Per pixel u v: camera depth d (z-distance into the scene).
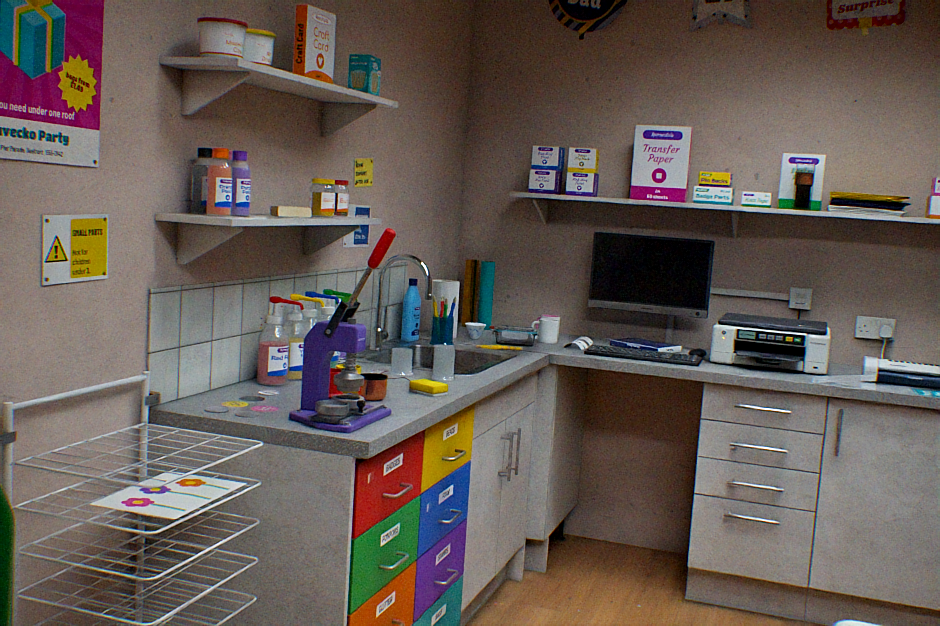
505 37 4.521
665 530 4.478
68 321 2.278
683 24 4.269
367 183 3.671
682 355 3.946
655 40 4.311
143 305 2.525
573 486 4.479
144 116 2.458
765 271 4.247
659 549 4.494
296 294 3.054
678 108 4.305
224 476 2.454
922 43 3.982
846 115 4.094
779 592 3.832
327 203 3.039
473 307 4.552
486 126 4.584
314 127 3.264
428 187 4.243
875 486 3.627
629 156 4.389
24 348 2.159
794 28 4.129
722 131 4.255
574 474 4.474
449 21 4.283
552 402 3.988
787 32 4.139
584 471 4.575
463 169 4.625
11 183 2.079
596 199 4.187
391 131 3.834
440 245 4.443
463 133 4.578
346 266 3.584
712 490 3.816
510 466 3.538
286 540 2.465
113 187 2.376
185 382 2.712
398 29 3.803
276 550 2.476
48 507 2.276
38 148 2.135
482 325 4.160
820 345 3.804
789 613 3.827
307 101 3.205
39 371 2.207
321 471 2.417
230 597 2.531
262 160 2.986
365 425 2.528
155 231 2.542
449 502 3.071
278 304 3.140
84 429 2.364
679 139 4.190
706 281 4.171
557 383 4.004
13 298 2.115
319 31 2.962
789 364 3.841
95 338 2.369
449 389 3.076
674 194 4.216
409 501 2.768
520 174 4.552
